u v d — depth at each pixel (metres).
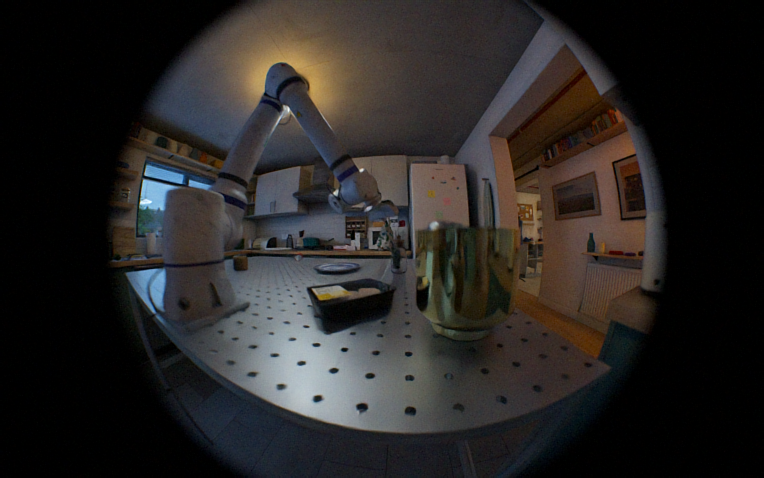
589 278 0.985
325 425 0.097
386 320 0.328
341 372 0.172
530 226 3.561
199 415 0.281
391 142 1.889
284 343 0.217
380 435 0.091
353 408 0.117
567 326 1.073
